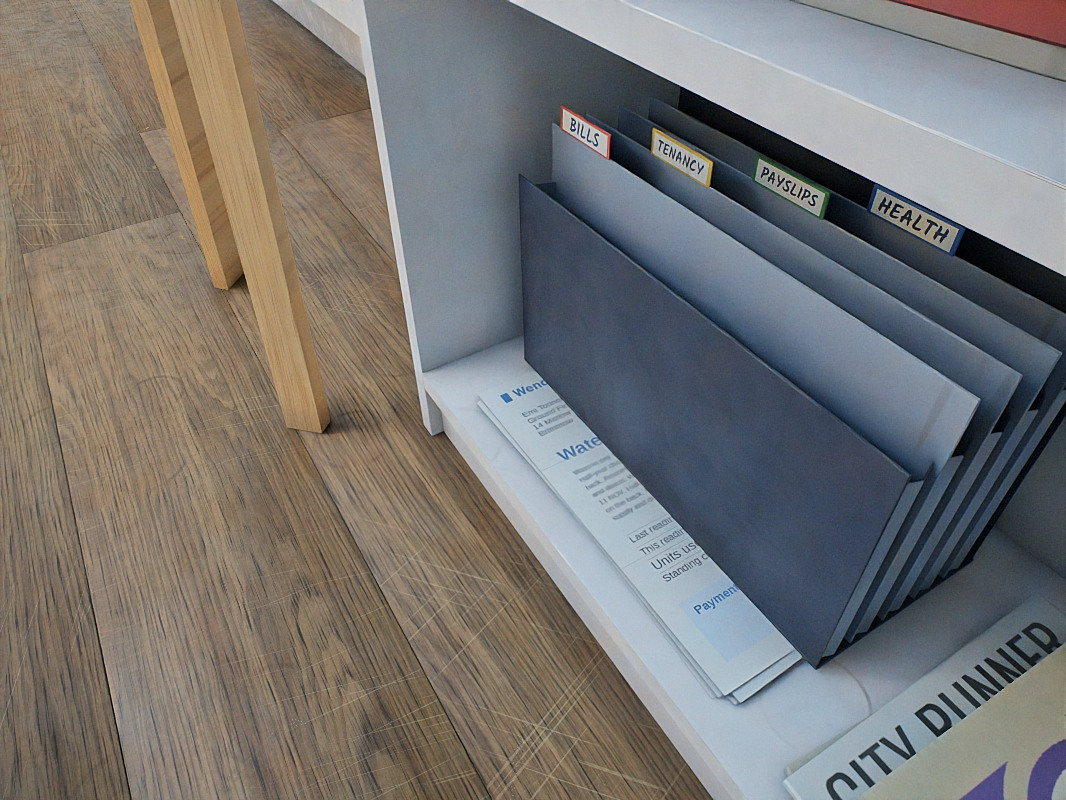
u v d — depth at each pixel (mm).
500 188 572
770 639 450
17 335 816
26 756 490
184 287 877
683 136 531
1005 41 204
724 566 480
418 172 527
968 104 188
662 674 441
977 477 391
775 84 212
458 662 532
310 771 480
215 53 492
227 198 561
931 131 178
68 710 512
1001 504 450
